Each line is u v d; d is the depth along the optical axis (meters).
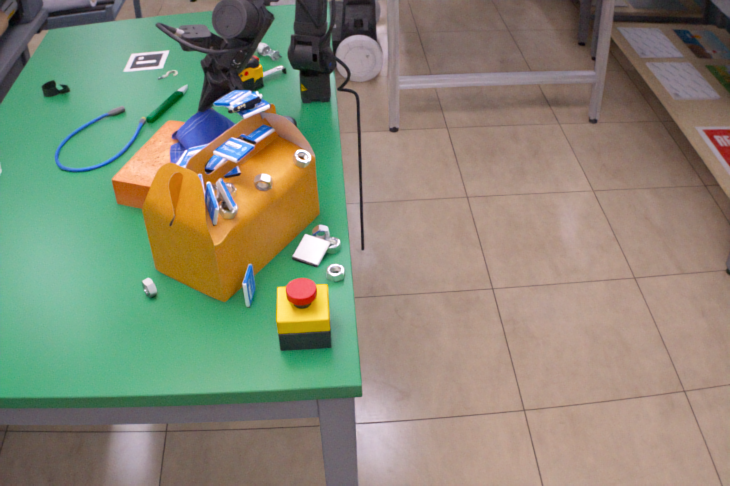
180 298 1.099
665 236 2.372
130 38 1.842
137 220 1.249
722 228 2.391
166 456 1.795
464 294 2.207
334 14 1.350
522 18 3.749
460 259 2.327
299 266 1.145
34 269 1.160
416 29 3.656
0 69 2.018
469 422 1.849
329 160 1.364
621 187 2.589
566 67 3.312
